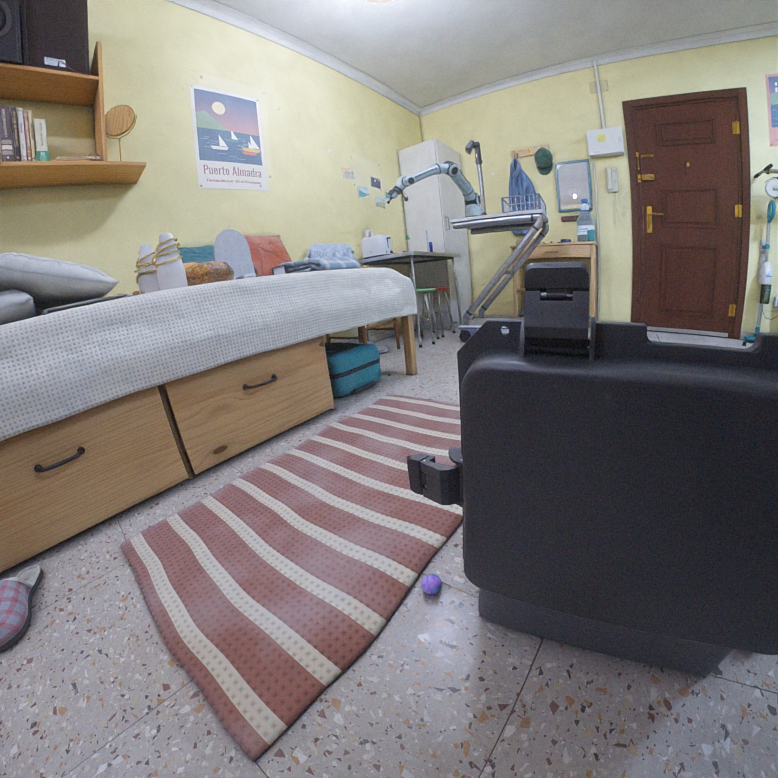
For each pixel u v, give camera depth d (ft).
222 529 2.286
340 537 2.167
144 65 3.504
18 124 2.195
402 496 2.576
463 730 0.952
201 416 3.041
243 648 1.338
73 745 0.739
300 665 1.263
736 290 6.287
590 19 4.683
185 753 0.827
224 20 4.201
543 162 8.096
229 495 2.719
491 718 0.981
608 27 4.818
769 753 0.525
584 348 0.718
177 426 2.863
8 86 2.080
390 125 8.872
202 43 4.092
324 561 1.956
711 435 0.555
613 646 1.080
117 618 1.434
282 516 2.423
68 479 2.024
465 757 0.848
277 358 3.723
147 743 0.831
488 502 0.966
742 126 4.719
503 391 0.813
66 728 0.793
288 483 2.889
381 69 7.160
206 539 2.171
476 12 4.920
